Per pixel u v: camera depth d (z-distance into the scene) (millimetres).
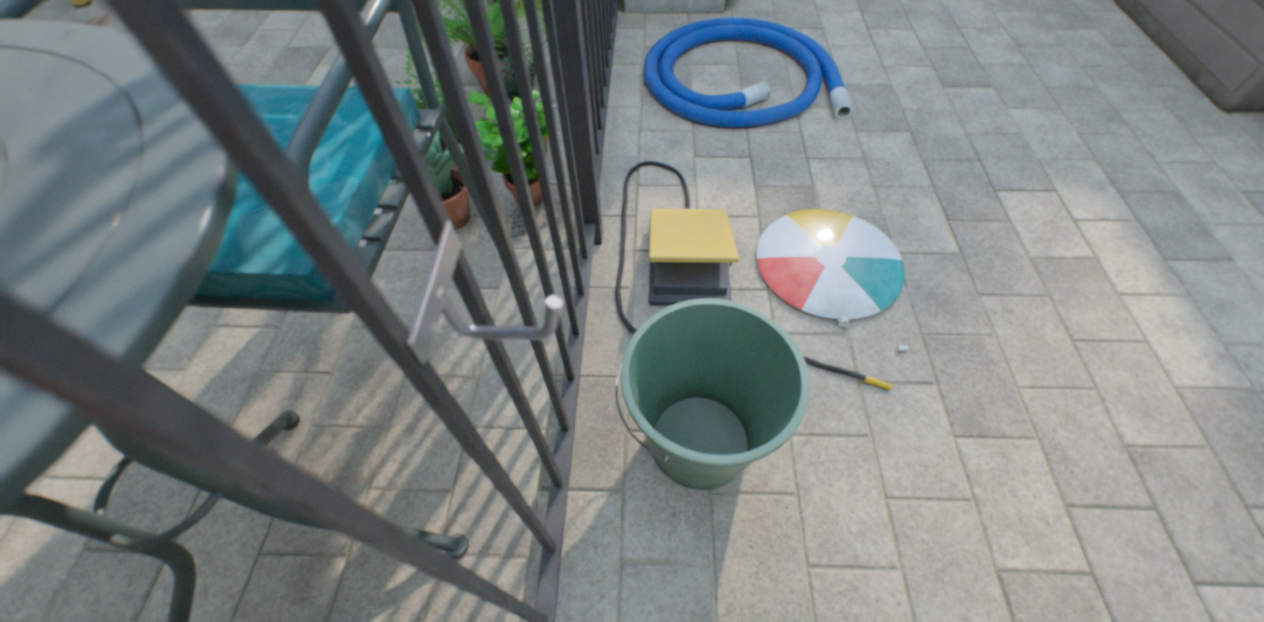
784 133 1497
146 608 847
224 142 191
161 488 956
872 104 1566
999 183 1366
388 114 293
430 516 921
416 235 1298
